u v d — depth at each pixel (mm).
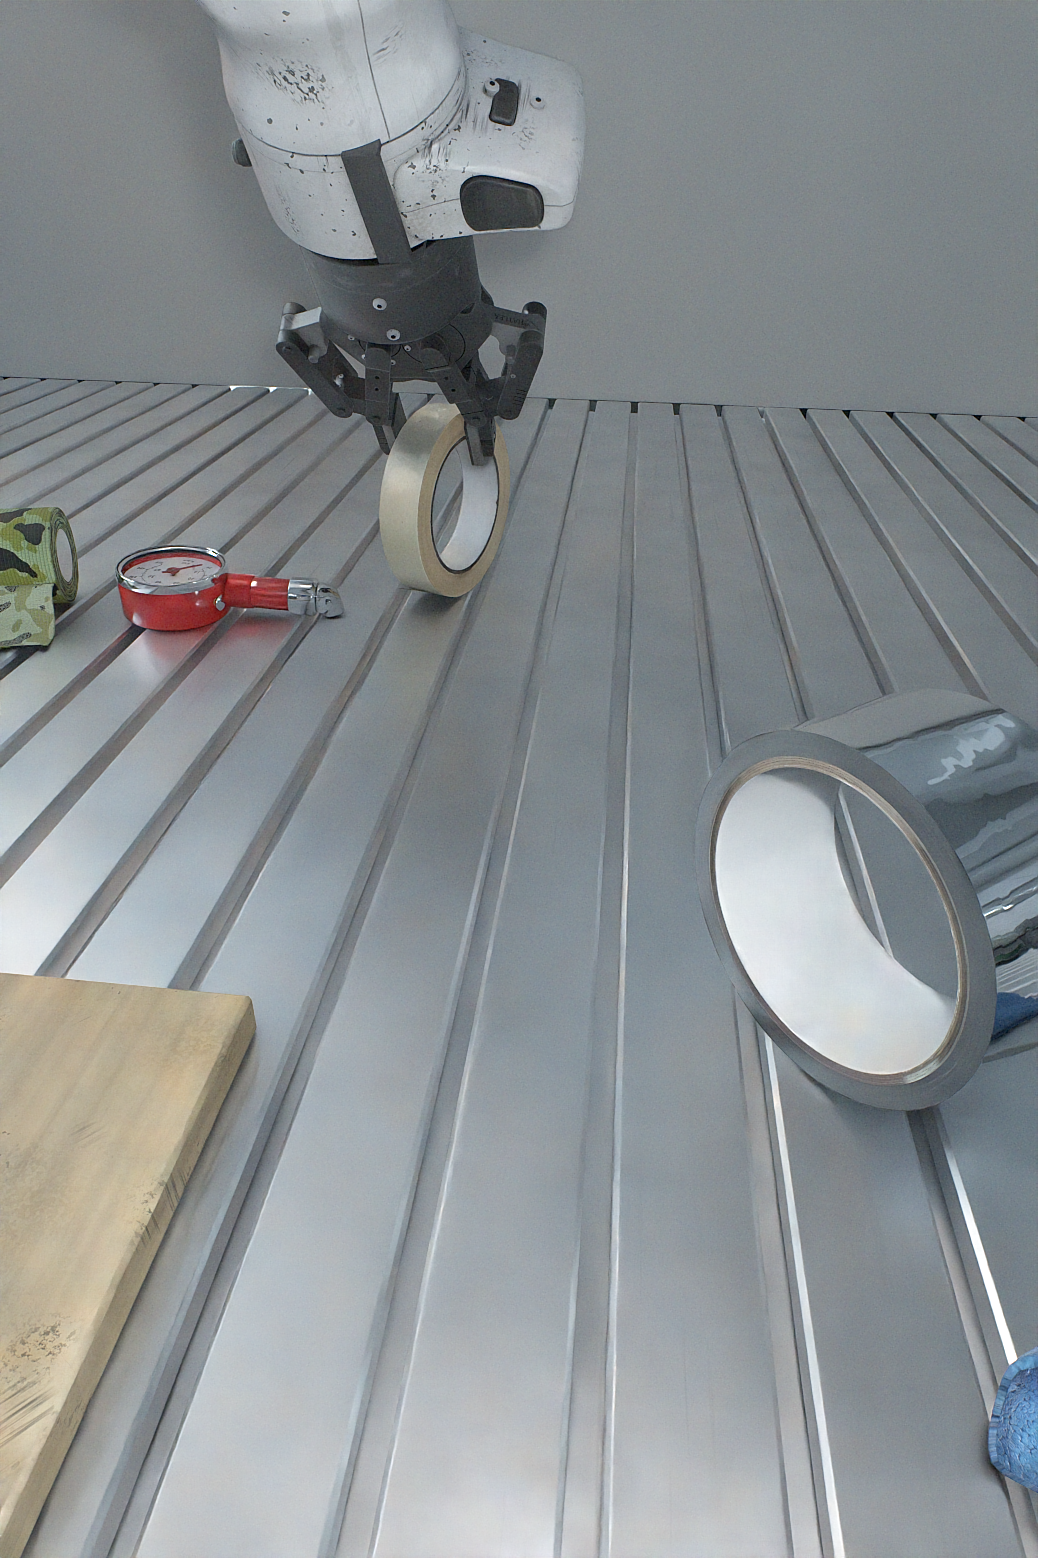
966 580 650
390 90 336
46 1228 236
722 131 961
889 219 984
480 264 1047
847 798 427
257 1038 307
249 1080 293
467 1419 216
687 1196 263
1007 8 888
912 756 244
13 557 555
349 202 367
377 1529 198
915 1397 221
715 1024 315
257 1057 300
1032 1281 244
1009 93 921
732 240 1009
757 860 319
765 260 1015
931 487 833
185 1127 261
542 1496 203
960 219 977
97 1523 199
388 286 414
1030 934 231
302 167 356
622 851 412
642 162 982
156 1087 271
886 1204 261
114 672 518
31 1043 284
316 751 470
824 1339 231
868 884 377
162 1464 218
